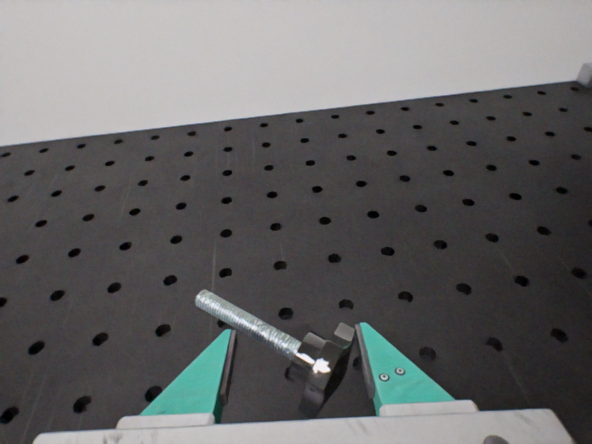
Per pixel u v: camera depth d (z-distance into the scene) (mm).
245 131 539
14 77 492
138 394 282
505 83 579
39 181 483
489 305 317
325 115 558
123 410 274
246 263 366
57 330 325
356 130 524
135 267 370
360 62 531
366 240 378
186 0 457
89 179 479
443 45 529
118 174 483
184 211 425
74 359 305
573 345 289
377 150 487
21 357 309
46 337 321
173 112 548
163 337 314
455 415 98
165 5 458
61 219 428
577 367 277
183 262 371
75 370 298
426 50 531
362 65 535
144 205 436
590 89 566
